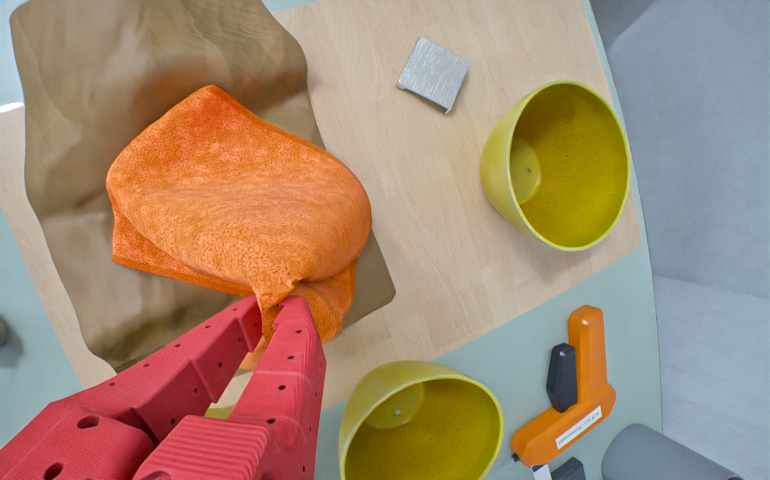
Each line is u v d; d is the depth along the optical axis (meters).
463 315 0.288
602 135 0.243
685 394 0.527
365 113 0.253
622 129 0.228
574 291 0.318
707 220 0.726
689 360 0.591
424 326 0.279
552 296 0.310
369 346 0.269
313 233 0.151
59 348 0.212
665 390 0.555
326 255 0.152
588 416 0.305
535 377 0.316
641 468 0.312
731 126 0.610
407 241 0.270
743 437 0.417
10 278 0.200
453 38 0.265
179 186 0.190
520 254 0.297
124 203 0.173
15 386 0.205
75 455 0.053
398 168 0.263
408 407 0.279
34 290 0.205
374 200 0.260
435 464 0.251
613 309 0.335
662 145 0.776
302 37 0.237
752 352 0.538
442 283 0.280
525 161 0.285
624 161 0.235
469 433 0.249
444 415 0.267
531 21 0.282
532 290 0.303
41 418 0.069
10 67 0.189
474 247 0.285
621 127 0.228
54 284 0.208
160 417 0.084
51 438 0.056
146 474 0.050
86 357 0.217
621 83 0.818
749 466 0.381
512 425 0.315
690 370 0.569
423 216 0.271
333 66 0.244
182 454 0.055
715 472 0.267
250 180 0.204
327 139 0.248
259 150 0.221
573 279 0.315
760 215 0.611
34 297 0.205
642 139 0.823
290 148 0.229
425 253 0.274
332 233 0.165
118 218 0.203
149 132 0.190
